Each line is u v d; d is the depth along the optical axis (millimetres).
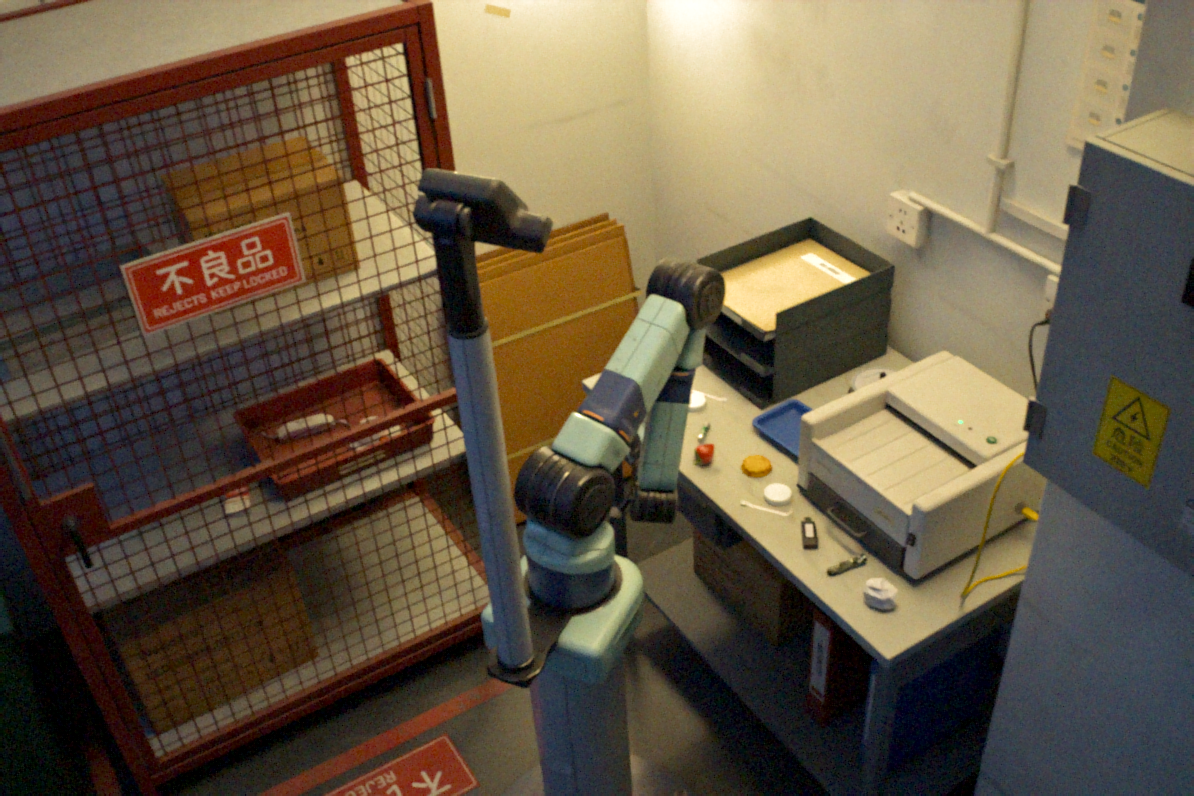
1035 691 1929
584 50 2862
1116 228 1282
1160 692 1678
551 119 2910
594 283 3099
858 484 1987
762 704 2487
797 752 2384
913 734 2289
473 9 2654
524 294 3012
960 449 1990
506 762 2613
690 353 1925
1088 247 1326
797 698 2494
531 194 2988
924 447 2044
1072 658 1820
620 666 2005
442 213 1346
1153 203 1229
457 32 2661
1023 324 2184
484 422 1509
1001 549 2012
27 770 2450
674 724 2669
